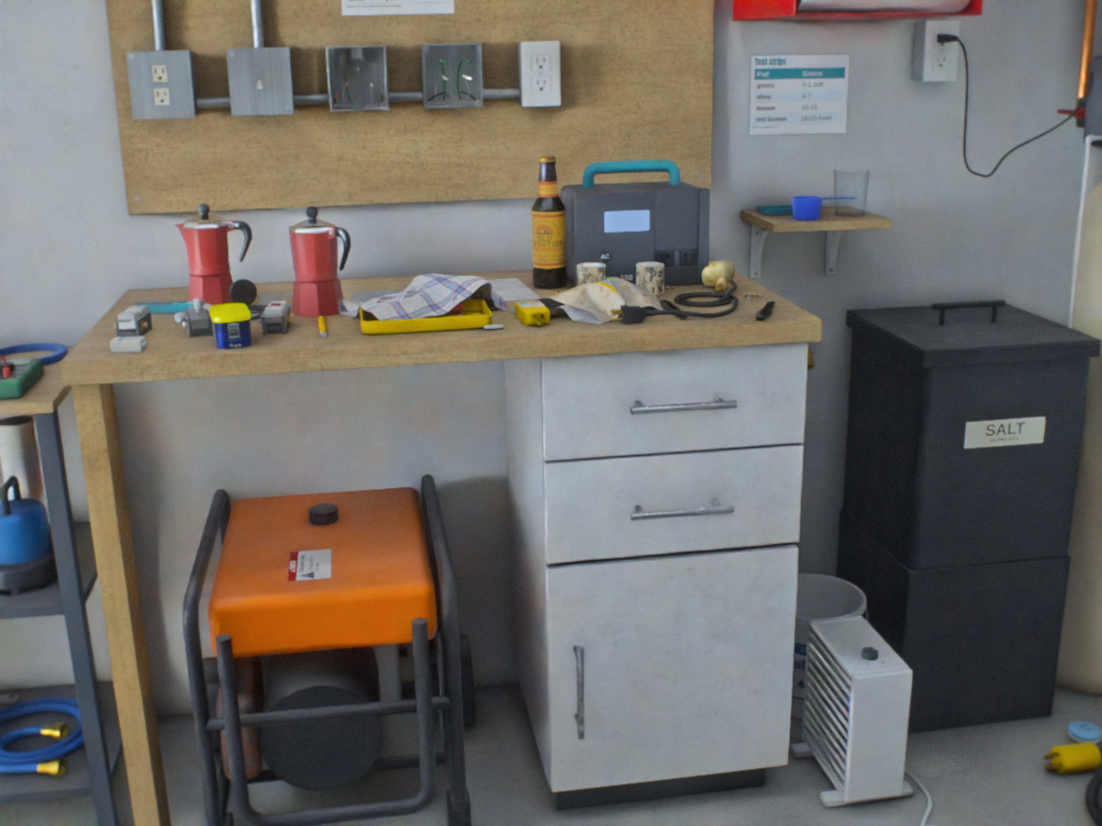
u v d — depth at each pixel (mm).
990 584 2283
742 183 2353
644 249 2109
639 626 1988
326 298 1946
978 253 2476
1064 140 2437
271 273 2254
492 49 2185
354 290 2157
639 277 2061
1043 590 2307
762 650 2040
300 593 1887
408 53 2163
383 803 1933
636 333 1816
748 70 2292
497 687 2562
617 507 1921
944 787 2178
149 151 2138
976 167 2422
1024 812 2098
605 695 2014
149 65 2043
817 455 2546
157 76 2048
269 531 2132
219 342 1738
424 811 2144
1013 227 2473
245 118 2149
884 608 2367
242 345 1746
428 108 2143
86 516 2326
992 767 2234
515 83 2209
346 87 2016
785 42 2288
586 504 1911
